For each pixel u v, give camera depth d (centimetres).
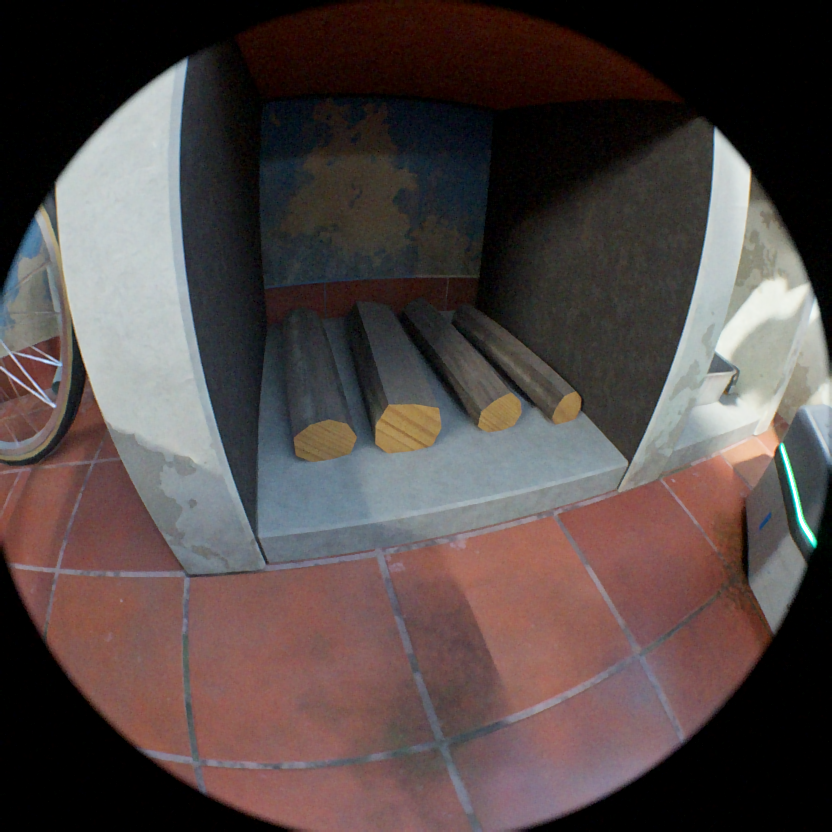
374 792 21.5
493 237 81.5
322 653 34.3
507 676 32.6
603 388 56.0
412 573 43.5
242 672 30.8
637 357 47.5
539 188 60.4
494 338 71.0
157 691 26.0
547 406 58.1
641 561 43.8
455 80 43.5
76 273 17.8
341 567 43.6
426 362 72.6
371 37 25.7
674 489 55.2
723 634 31.4
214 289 31.1
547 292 66.4
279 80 39.8
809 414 32.1
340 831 17.1
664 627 34.8
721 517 49.0
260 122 55.6
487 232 83.7
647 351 45.3
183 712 25.0
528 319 74.5
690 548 44.6
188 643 32.2
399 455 51.4
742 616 32.7
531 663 33.7
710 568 41.0
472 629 37.5
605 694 29.1
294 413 49.5
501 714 28.9
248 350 52.2
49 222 28.7
